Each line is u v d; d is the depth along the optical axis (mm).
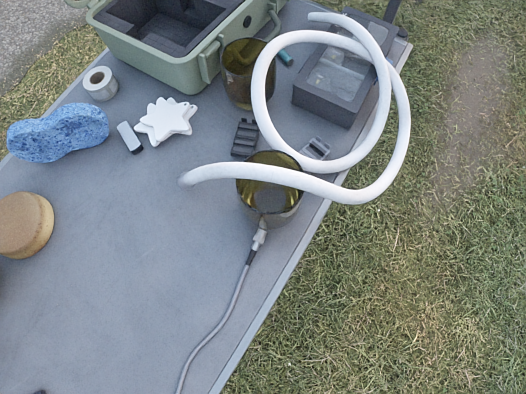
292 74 480
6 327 353
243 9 414
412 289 942
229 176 319
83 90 478
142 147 433
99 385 332
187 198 411
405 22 1343
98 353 345
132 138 430
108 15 422
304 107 450
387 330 902
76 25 1354
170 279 376
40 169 429
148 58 416
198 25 490
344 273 962
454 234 1000
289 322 916
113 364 341
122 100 468
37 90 1228
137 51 415
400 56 497
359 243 995
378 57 397
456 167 1084
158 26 503
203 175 337
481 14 1365
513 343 876
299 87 414
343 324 912
